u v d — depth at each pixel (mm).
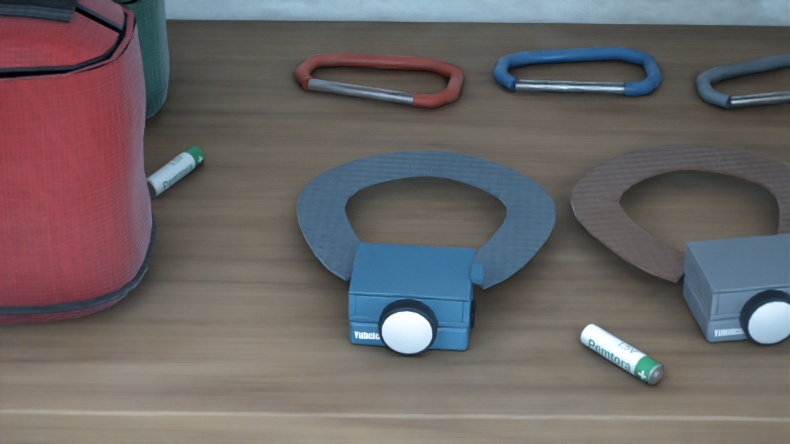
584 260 941
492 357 871
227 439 841
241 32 1154
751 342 883
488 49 1138
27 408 835
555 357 872
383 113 1068
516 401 843
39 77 830
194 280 923
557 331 889
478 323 894
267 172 1011
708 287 871
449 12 1172
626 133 1052
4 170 845
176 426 837
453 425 836
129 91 863
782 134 1053
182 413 834
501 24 1167
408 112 1070
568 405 841
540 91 1088
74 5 854
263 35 1151
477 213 978
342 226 940
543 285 922
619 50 1122
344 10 1171
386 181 1005
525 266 936
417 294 860
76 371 858
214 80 1100
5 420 836
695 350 877
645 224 971
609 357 864
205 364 864
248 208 980
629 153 1005
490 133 1050
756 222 973
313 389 849
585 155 1030
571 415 835
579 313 902
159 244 950
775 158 1030
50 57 832
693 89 1097
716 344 881
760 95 1076
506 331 889
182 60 1121
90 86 840
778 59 1114
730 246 897
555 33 1157
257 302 907
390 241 954
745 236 962
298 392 847
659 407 840
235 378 855
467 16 1173
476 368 864
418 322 857
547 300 911
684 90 1096
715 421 835
